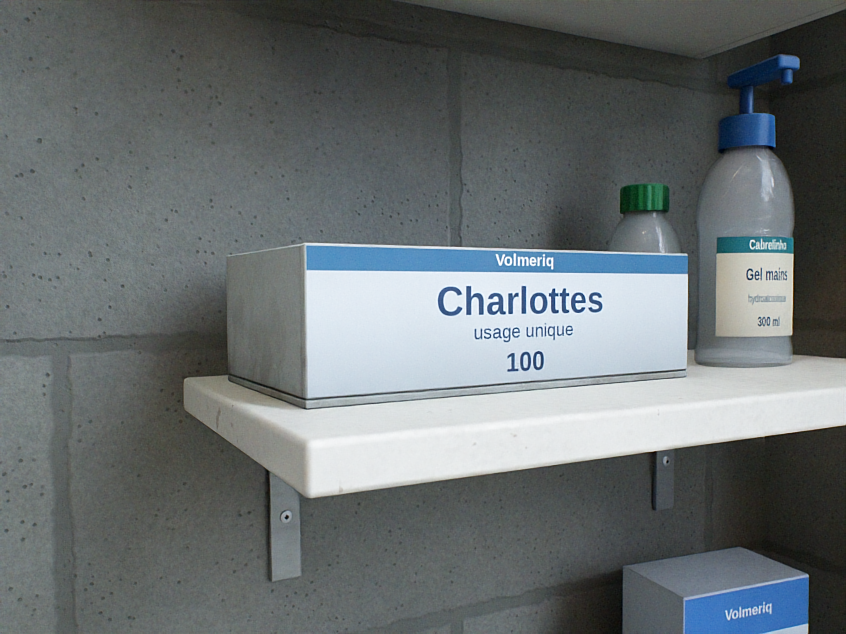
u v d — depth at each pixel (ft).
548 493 1.885
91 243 1.384
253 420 1.014
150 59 1.419
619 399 1.135
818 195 2.074
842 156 2.011
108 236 1.396
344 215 1.609
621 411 1.040
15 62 1.317
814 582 2.113
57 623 1.380
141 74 1.413
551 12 1.713
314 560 1.605
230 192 1.496
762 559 1.847
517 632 1.856
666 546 2.077
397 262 1.109
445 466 0.910
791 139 2.143
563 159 1.869
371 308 1.091
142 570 1.445
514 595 1.848
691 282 2.085
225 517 1.515
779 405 1.185
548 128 1.845
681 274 1.401
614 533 1.989
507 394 1.196
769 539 2.238
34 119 1.334
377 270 1.094
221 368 1.500
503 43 1.777
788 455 2.175
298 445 0.848
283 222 1.548
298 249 1.054
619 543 1.998
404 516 1.701
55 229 1.355
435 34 1.693
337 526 1.627
